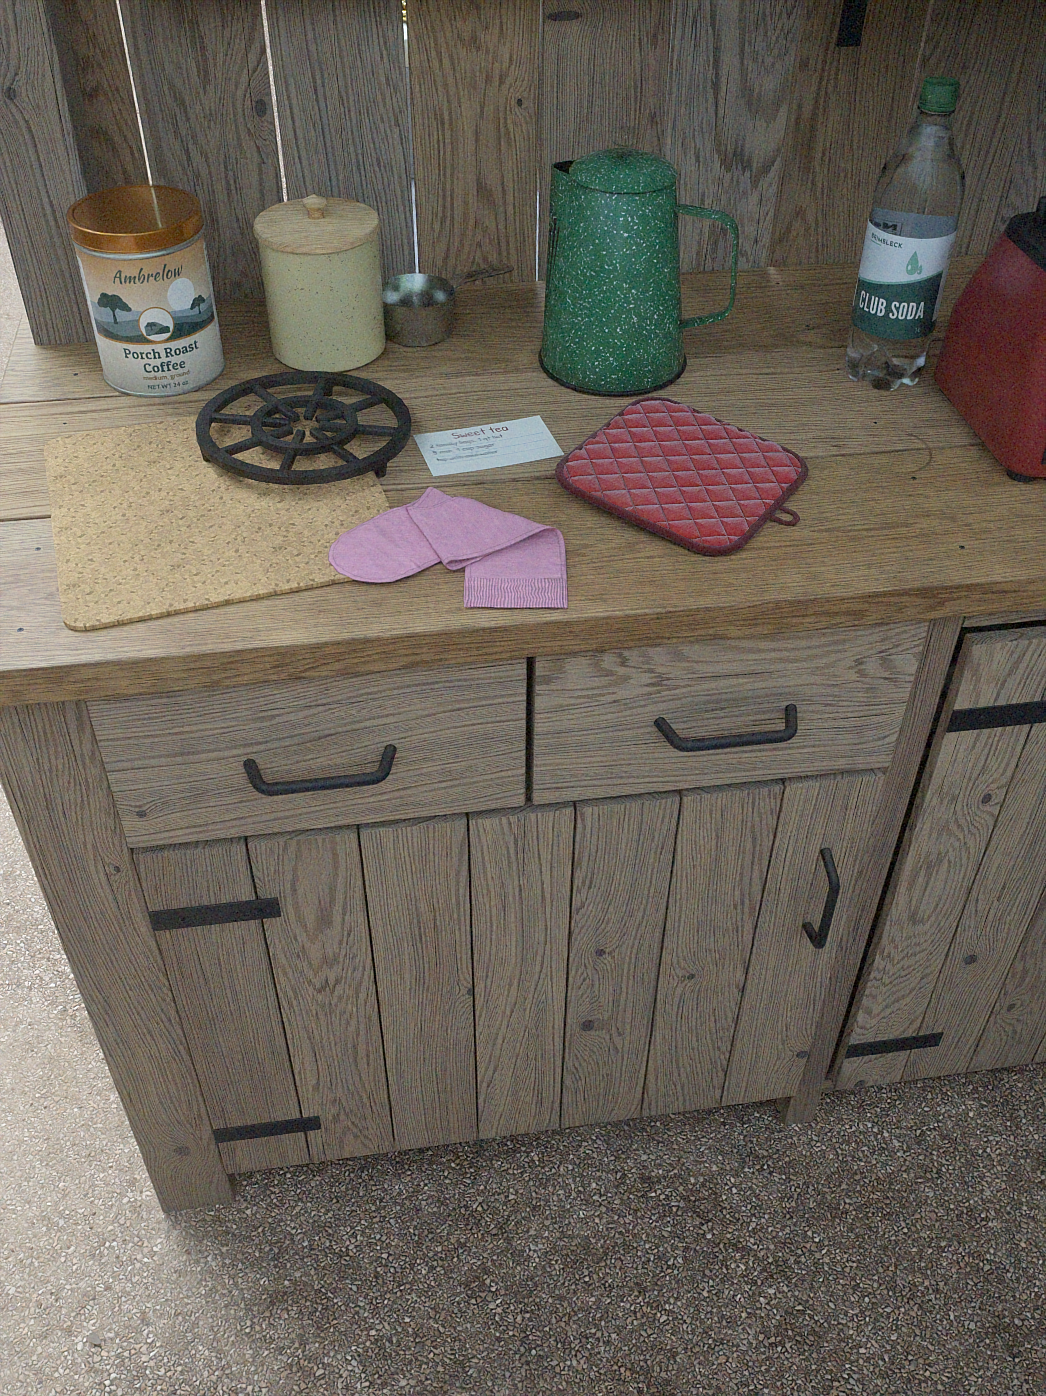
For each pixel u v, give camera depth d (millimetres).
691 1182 1634
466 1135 1550
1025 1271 1552
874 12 1358
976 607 1086
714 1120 1698
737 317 1427
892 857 1409
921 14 1367
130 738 1054
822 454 1214
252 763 1084
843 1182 1635
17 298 3516
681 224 1480
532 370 1332
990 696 1177
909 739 1226
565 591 1050
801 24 1363
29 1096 1718
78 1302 1518
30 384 1305
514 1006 1387
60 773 1091
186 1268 1549
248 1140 1484
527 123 1380
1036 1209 1610
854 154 1456
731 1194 1622
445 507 1124
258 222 1268
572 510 1141
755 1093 1588
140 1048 1365
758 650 1095
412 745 1107
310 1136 1498
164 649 995
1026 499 1158
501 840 1206
